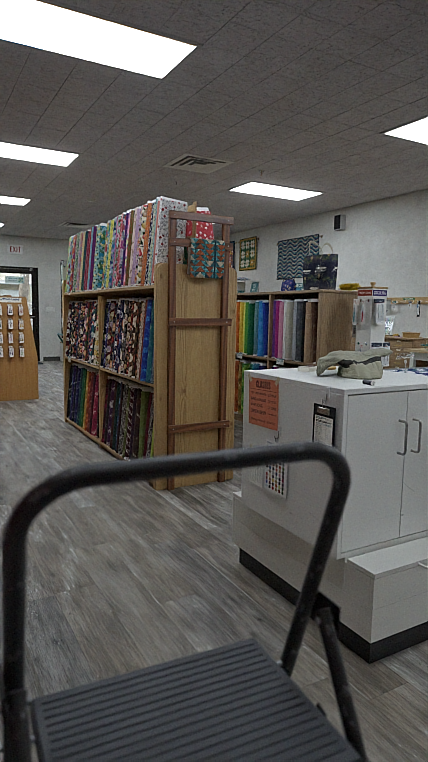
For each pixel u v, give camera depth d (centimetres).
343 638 196.7
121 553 267.2
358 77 370.6
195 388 366.7
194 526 302.4
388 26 304.7
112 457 441.7
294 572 216.4
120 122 467.2
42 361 1248.1
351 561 187.1
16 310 697.7
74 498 344.0
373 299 443.9
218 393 376.1
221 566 255.3
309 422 197.4
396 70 359.4
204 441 375.0
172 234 341.8
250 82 381.6
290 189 704.4
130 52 338.8
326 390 187.8
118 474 48.9
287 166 598.0
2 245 1185.5
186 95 406.7
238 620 210.7
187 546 276.4
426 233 695.9
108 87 394.8
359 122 457.5
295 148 532.5
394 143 511.5
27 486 365.7
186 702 66.3
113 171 632.1
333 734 61.7
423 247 701.0
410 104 417.0
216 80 379.4
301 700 67.0
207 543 280.4
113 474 48.7
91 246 481.0
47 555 263.6
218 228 1046.6
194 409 368.2
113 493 354.7
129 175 649.8
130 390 410.5
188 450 369.5
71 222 1003.5
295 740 60.7
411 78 370.9
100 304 455.5
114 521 307.6
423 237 700.3
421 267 705.1
